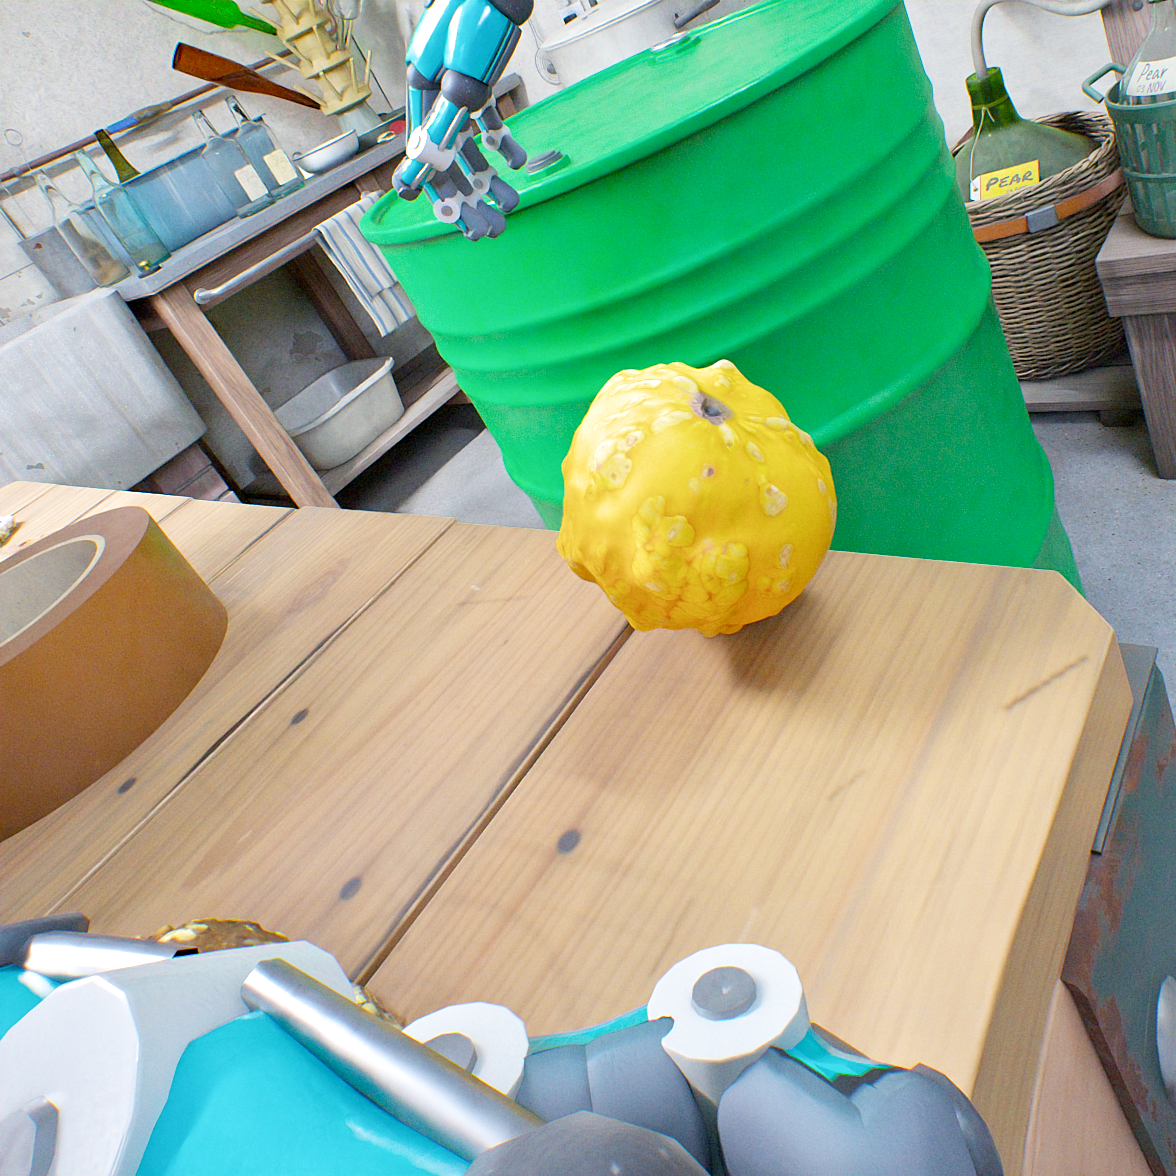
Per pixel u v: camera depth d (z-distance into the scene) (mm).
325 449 2432
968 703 184
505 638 268
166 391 1987
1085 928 163
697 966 59
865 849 167
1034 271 1572
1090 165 1508
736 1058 51
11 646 286
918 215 837
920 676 195
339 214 2171
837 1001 146
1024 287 1591
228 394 2090
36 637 284
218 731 289
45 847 275
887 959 149
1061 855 160
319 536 385
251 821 245
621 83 1115
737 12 1164
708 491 181
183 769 279
